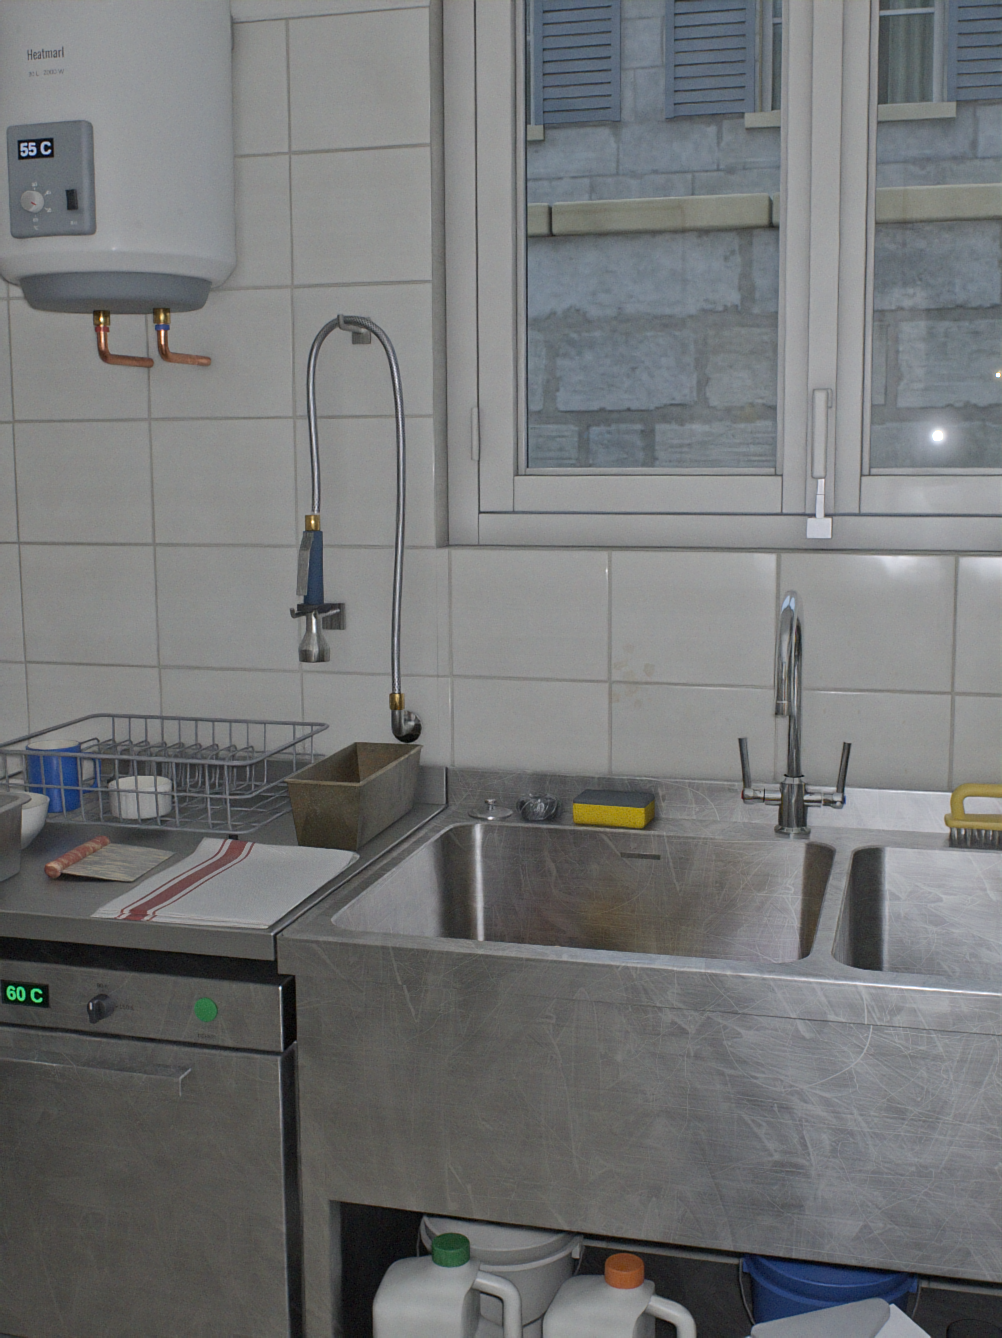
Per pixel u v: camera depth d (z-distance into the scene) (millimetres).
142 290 2146
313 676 2462
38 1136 1954
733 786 2293
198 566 2488
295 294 2382
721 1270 2364
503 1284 1888
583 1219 1734
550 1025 1712
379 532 2400
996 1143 1600
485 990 1720
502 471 2397
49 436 2526
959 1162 1613
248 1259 1897
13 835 2012
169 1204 1916
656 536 2348
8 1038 1945
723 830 2249
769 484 2293
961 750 2215
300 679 2470
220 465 2454
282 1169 1868
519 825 2298
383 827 2249
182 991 1875
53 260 2096
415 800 2428
